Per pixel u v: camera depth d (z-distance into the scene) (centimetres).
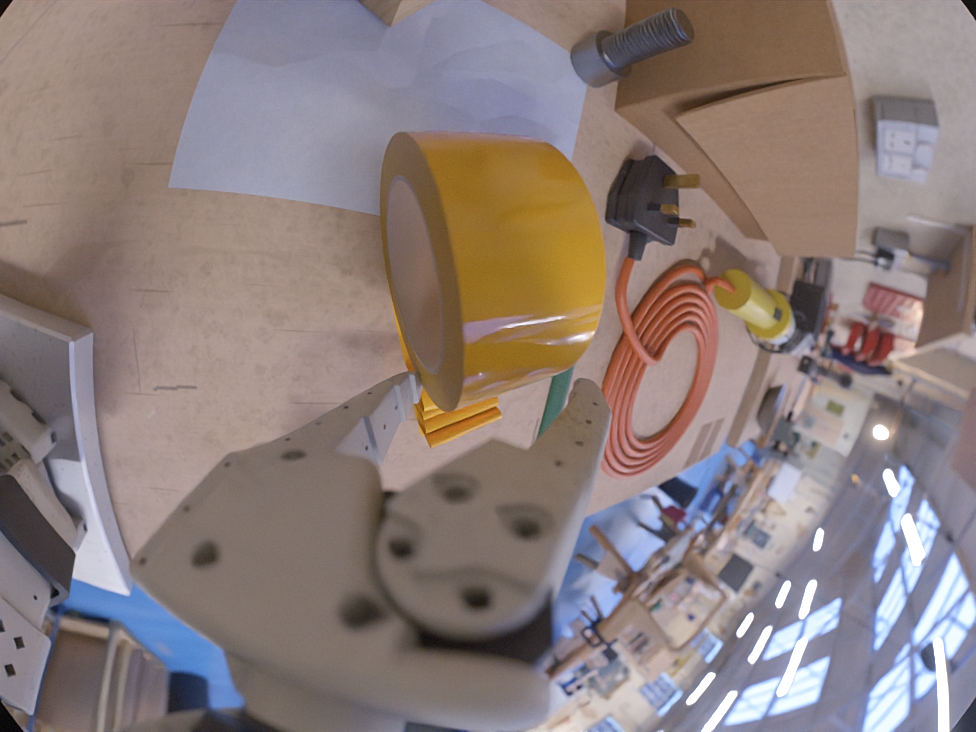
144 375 8.4
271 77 7.3
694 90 9.9
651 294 20.3
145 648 73.1
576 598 297.1
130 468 8.6
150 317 8.0
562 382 19.2
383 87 9.4
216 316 9.6
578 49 11.4
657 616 445.1
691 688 595.9
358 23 7.7
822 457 605.9
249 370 10.9
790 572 727.8
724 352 32.3
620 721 525.1
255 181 8.7
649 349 21.9
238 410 11.0
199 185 7.6
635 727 494.9
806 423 561.6
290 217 9.9
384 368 13.8
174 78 5.2
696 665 686.8
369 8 7.4
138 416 8.5
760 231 23.4
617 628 183.0
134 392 8.2
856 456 608.4
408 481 16.5
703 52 8.7
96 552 6.5
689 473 315.7
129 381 8.0
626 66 11.1
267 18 5.9
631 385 22.3
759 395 52.4
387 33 8.4
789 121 7.8
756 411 55.8
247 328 10.4
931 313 26.9
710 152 12.9
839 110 5.4
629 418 23.8
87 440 6.4
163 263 7.8
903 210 21.7
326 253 11.0
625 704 581.5
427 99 10.4
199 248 8.4
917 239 23.8
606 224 17.0
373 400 8.5
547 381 18.8
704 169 17.3
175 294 8.4
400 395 9.7
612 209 16.1
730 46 7.4
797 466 599.4
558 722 541.6
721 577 589.6
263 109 7.7
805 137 8.1
